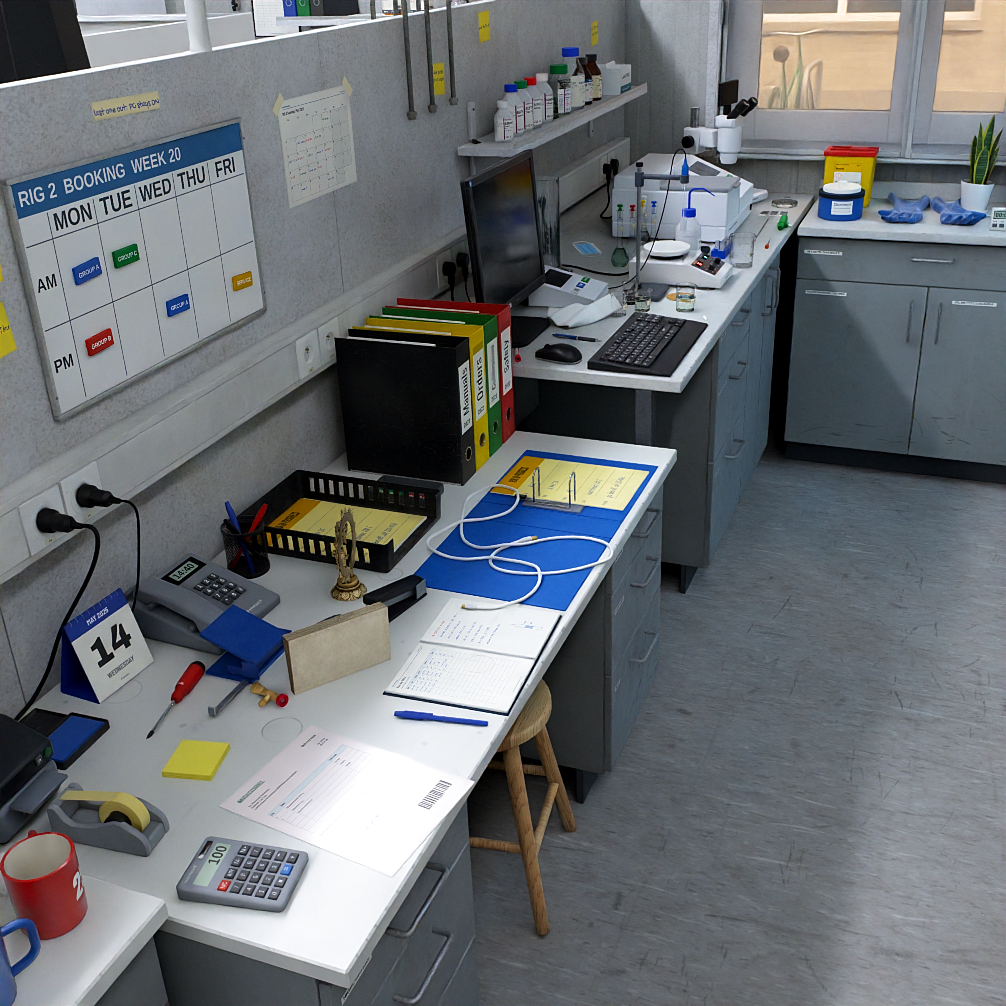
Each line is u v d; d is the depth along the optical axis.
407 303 2.763
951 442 4.066
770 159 4.385
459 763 1.706
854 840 2.569
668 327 2.928
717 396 3.236
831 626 3.346
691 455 3.330
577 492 2.489
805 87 4.155
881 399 4.092
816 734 2.907
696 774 2.787
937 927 2.340
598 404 3.370
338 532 2.054
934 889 2.431
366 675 1.917
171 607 1.995
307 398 2.569
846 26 4.022
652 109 4.466
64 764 1.719
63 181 1.786
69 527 1.757
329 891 1.487
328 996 1.409
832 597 3.488
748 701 3.040
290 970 1.409
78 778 1.707
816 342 4.091
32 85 1.715
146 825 1.569
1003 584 3.518
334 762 1.715
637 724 2.970
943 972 2.240
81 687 1.914
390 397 2.526
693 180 3.781
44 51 2.110
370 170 2.698
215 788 1.676
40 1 2.095
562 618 2.053
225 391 2.185
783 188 4.412
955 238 3.748
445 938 1.758
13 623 1.824
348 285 2.673
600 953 2.313
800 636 3.305
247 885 1.478
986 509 3.962
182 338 2.112
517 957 2.311
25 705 1.878
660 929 2.362
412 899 1.612
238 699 1.870
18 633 1.837
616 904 2.427
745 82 4.222
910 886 2.441
